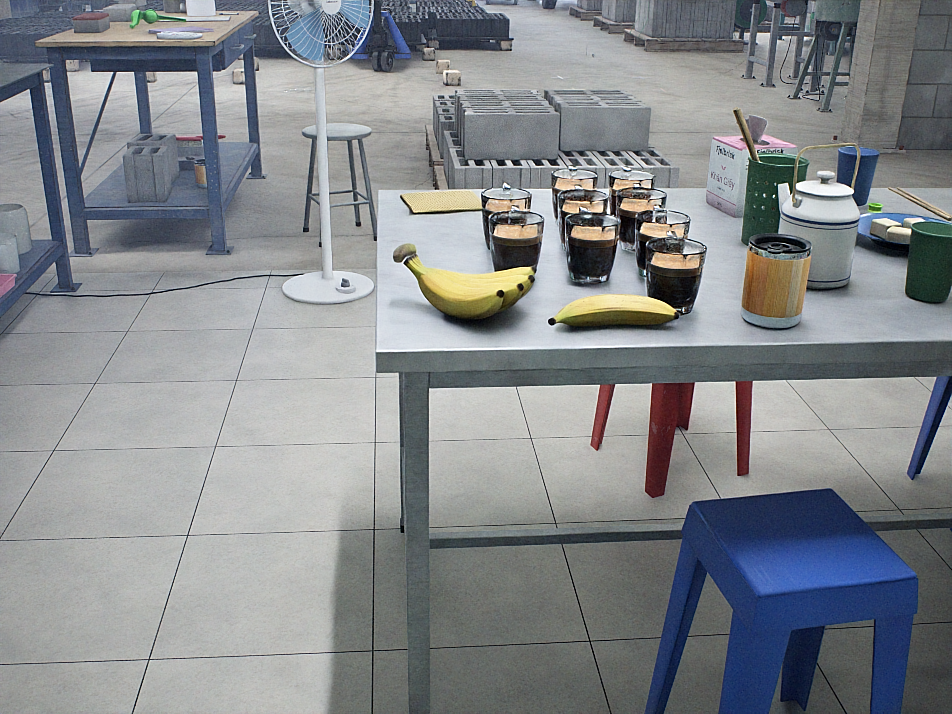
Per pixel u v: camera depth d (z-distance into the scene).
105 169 5.311
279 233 4.246
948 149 6.154
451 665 1.780
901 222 1.722
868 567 1.319
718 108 7.422
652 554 2.107
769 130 6.635
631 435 2.601
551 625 1.887
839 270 1.419
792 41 12.207
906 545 2.147
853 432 2.633
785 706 1.694
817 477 2.413
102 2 13.861
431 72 8.992
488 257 1.549
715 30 10.972
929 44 5.886
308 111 7.028
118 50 3.654
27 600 1.927
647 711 1.644
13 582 1.979
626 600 1.961
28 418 2.636
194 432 2.580
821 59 8.200
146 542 2.118
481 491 2.333
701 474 2.420
